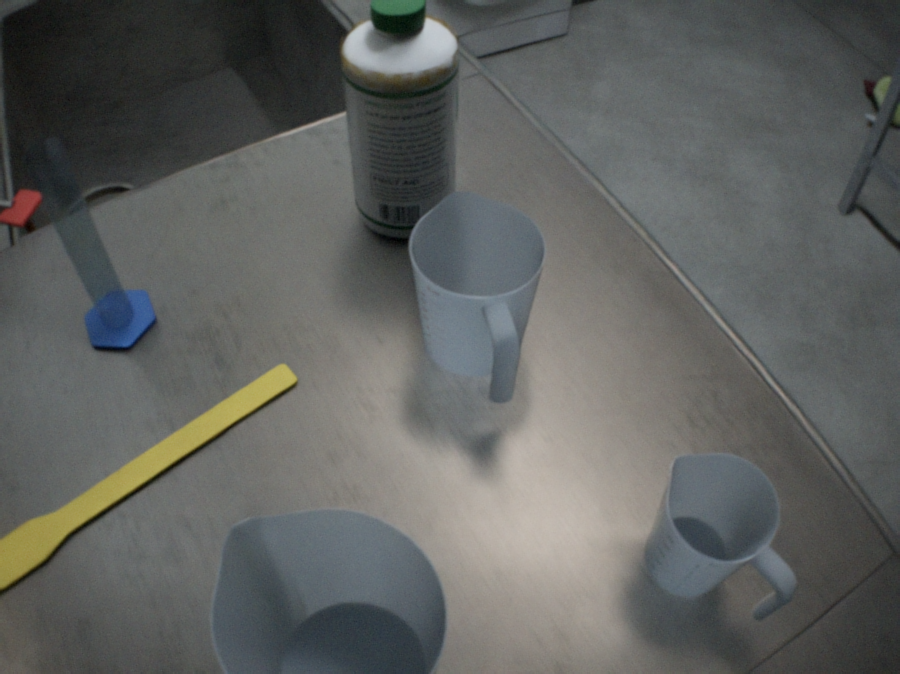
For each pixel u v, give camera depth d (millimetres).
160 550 531
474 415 599
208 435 582
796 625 492
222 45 1301
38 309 661
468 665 486
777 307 1803
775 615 498
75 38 1133
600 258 693
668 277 680
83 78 1200
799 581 512
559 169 761
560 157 772
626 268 686
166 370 623
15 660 471
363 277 679
